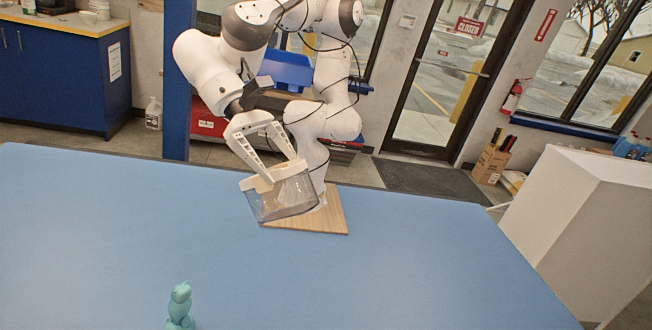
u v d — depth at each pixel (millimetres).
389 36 3164
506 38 3395
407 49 3243
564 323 1053
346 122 1070
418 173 3644
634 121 3964
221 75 671
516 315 1035
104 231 952
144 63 3071
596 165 1723
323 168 1155
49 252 856
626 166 1832
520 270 1231
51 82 2527
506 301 1078
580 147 4041
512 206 1984
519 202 1938
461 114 3797
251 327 806
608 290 1949
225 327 791
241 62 691
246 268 954
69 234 917
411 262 1133
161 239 974
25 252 841
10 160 1116
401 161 3822
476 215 1498
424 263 1144
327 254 1075
